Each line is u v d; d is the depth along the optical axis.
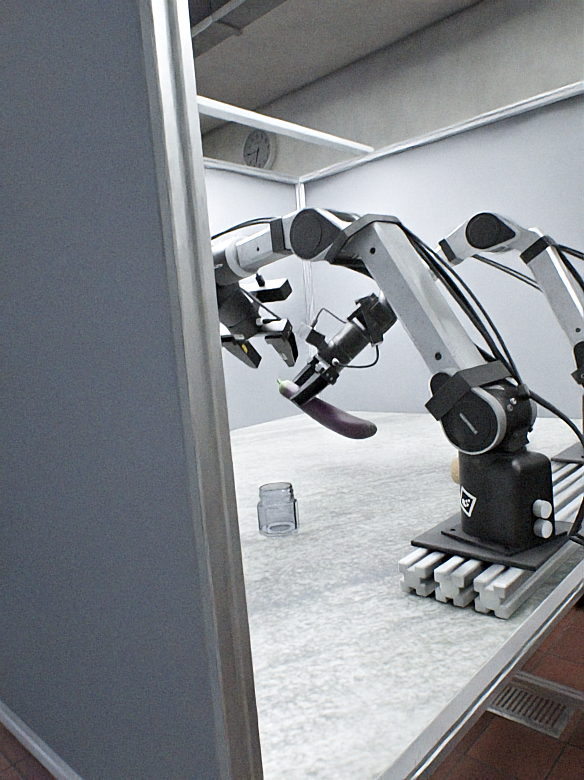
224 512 0.256
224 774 0.255
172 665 0.267
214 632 0.252
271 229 0.733
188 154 0.242
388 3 2.793
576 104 1.305
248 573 0.648
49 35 0.270
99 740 0.332
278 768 0.352
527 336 1.446
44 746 0.411
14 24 0.291
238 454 1.321
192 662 0.255
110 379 0.272
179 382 0.237
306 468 1.126
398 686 0.422
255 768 0.268
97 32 0.243
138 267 0.245
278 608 0.559
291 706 0.410
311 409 1.068
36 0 0.274
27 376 0.335
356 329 1.073
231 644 0.264
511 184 1.425
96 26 0.243
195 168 0.243
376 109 3.322
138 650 0.287
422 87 3.115
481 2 2.849
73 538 0.321
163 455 0.250
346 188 1.757
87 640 0.326
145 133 0.229
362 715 0.394
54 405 0.316
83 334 0.284
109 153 0.248
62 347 0.301
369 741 0.369
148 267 0.240
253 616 0.547
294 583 0.612
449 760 1.556
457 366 0.587
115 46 0.236
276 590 0.599
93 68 0.248
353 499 0.895
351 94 3.423
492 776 1.489
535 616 0.514
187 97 0.240
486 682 0.443
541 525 0.552
